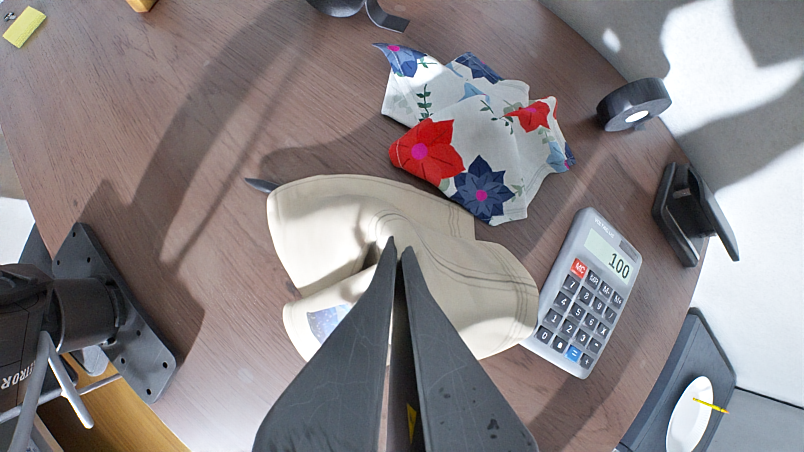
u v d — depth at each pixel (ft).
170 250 0.621
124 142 0.639
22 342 0.230
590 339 0.669
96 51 0.664
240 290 0.634
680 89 0.761
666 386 1.315
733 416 1.397
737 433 1.275
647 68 0.819
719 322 1.358
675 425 1.276
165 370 0.527
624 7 0.701
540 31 0.883
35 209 0.552
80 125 0.620
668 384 1.318
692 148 0.886
